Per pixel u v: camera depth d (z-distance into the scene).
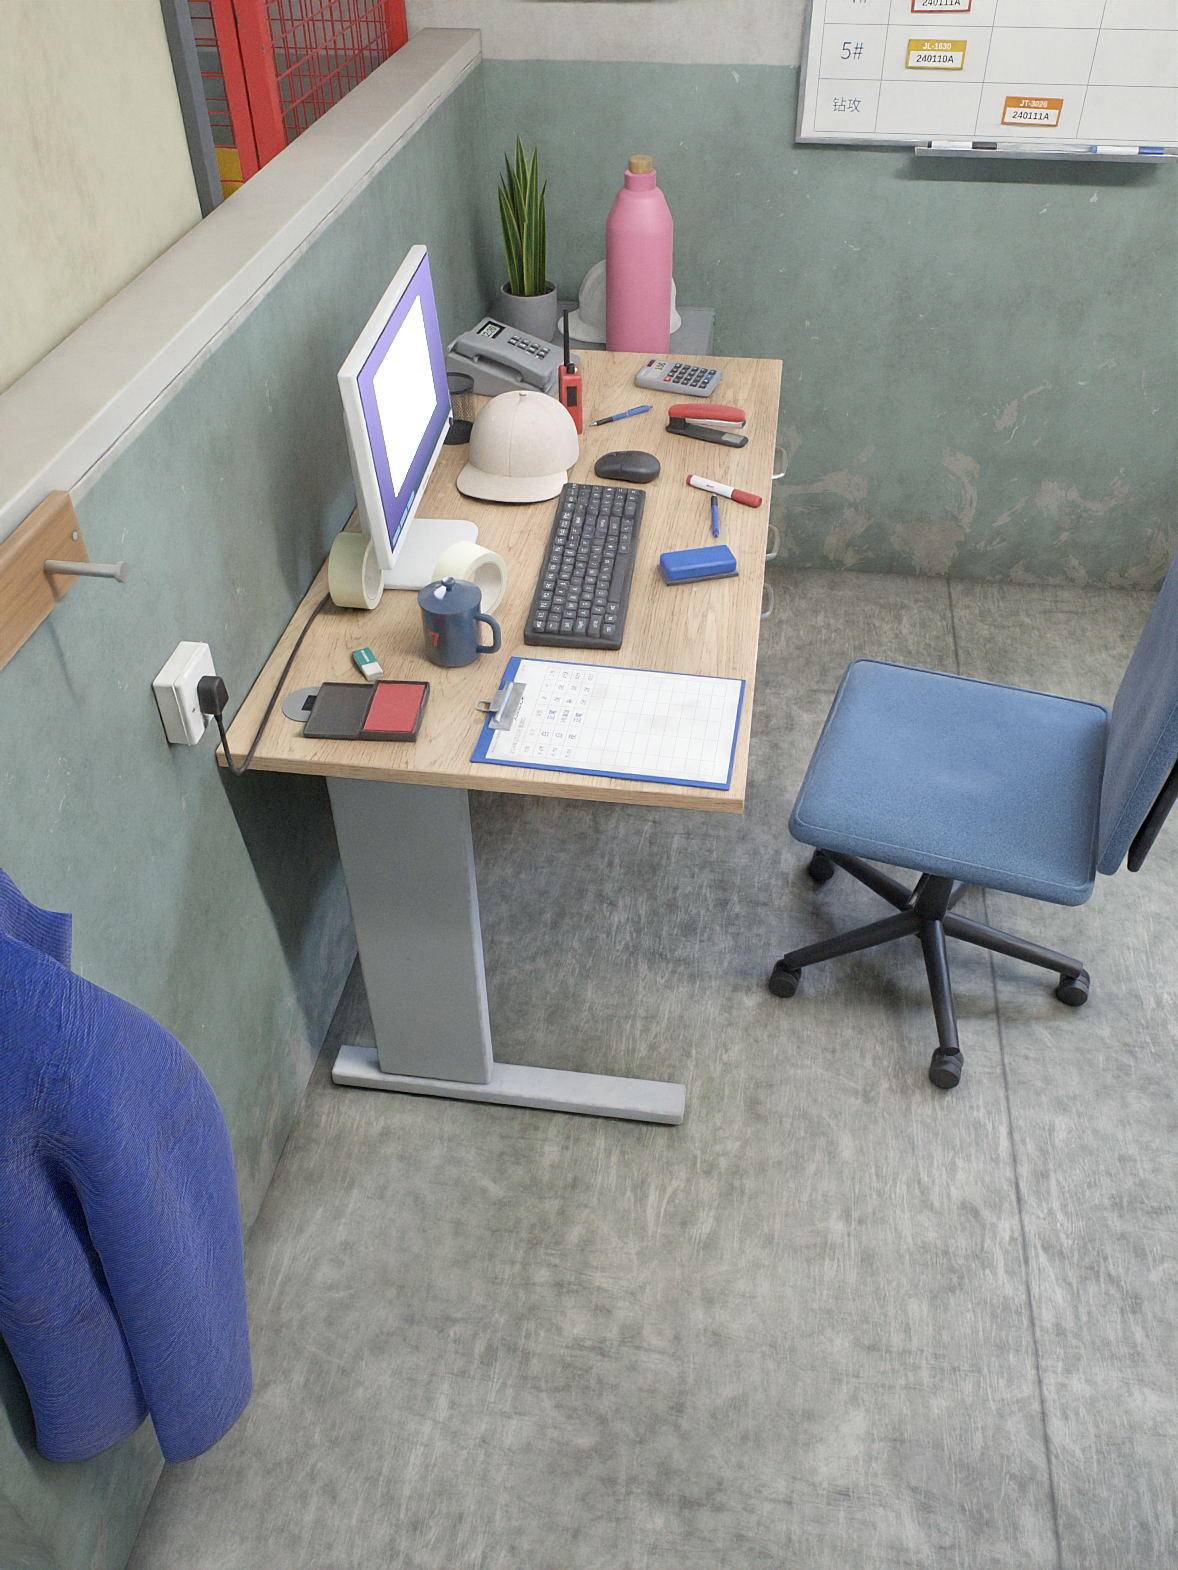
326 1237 1.909
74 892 1.309
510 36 2.619
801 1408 1.715
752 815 2.600
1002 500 3.112
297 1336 1.796
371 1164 2.001
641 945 2.338
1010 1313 1.811
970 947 2.327
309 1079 2.123
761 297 2.884
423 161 2.297
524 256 2.644
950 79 2.540
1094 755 2.014
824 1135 2.033
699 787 1.554
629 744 1.612
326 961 2.153
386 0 2.489
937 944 2.182
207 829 1.623
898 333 2.891
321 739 1.632
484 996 1.948
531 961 2.312
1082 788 1.949
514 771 1.581
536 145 2.746
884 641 3.057
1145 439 2.964
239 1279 1.396
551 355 2.457
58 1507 1.392
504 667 1.745
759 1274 1.858
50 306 1.423
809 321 2.902
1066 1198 1.945
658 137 2.701
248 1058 1.836
